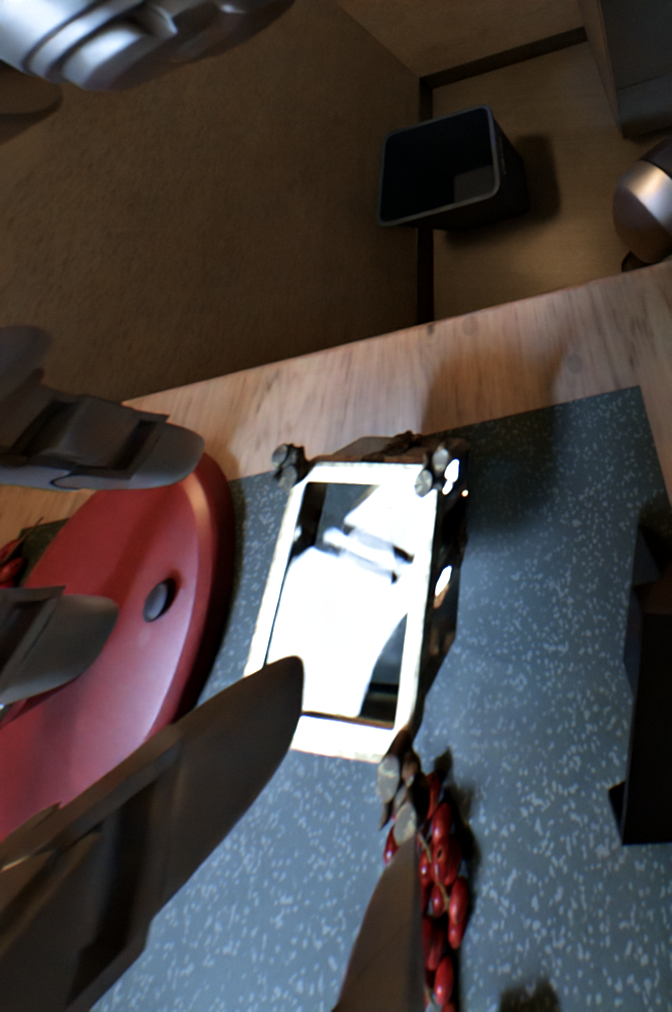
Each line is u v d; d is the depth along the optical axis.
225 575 0.232
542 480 0.226
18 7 0.072
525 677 0.188
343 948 0.161
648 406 0.233
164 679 0.205
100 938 0.076
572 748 0.175
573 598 0.198
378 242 0.857
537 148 1.167
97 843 0.073
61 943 0.066
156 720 0.198
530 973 0.150
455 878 0.164
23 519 0.280
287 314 0.595
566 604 0.198
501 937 0.155
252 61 0.672
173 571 0.229
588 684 0.183
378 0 1.001
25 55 0.077
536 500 0.222
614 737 0.174
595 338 0.258
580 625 0.193
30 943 0.063
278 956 0.164
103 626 0.152
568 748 0.175
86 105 0.433
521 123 1.230
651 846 0.158
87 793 0.081
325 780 0.186
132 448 0.185
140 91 0.490
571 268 0.960
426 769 0.181
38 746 0.201
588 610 0.195
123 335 0.407
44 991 0.063
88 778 0.192
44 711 0.207
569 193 1.067
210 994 0.163
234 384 0.297
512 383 0.255
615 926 0.151
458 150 1.044
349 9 1.006
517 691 0.187
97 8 0.077
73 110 0.421
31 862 0.070
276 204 0.633
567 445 0.232
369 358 0.284
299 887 0.172
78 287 0.385
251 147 0.620
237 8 0.093
